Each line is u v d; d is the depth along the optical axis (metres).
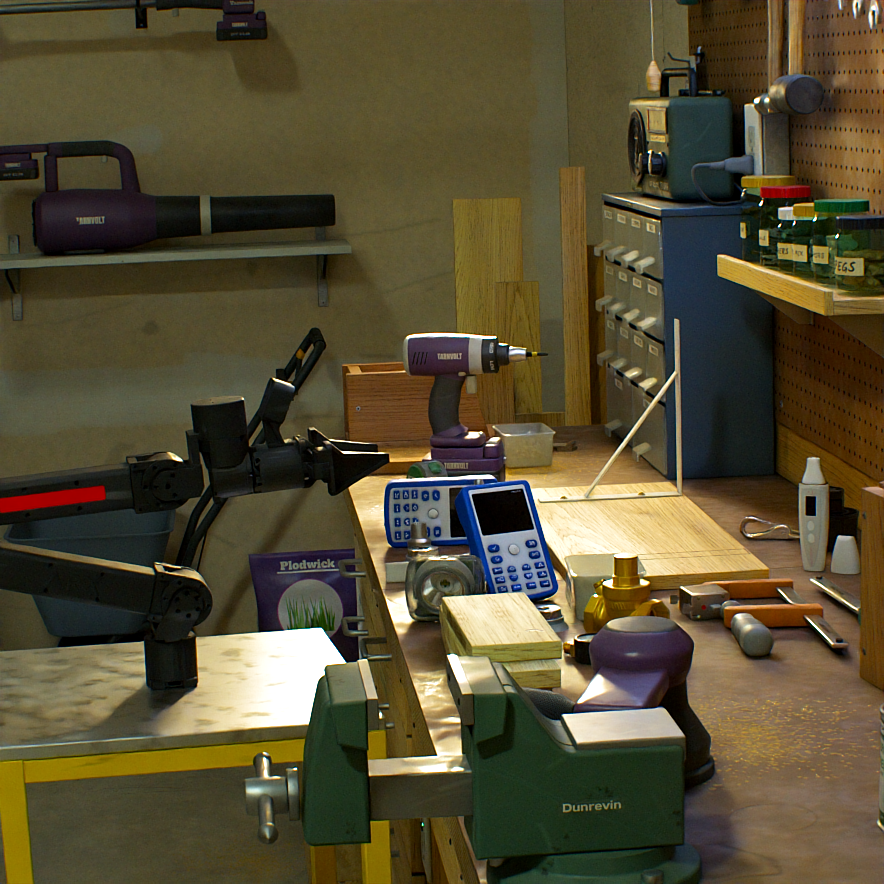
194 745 2.423
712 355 3.352
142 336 5.449
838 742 2.014
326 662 2.707
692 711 1.937
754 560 2.707
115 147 5.222
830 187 2.993
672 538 2.854
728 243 3.327
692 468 3.376
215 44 5.354
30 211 5.375
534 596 2.599
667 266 3.324
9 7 5.170
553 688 2.236
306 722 2.450
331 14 5.369
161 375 5.468
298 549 5.569
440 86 5.422
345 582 5.406
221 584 5.564
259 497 5.539
